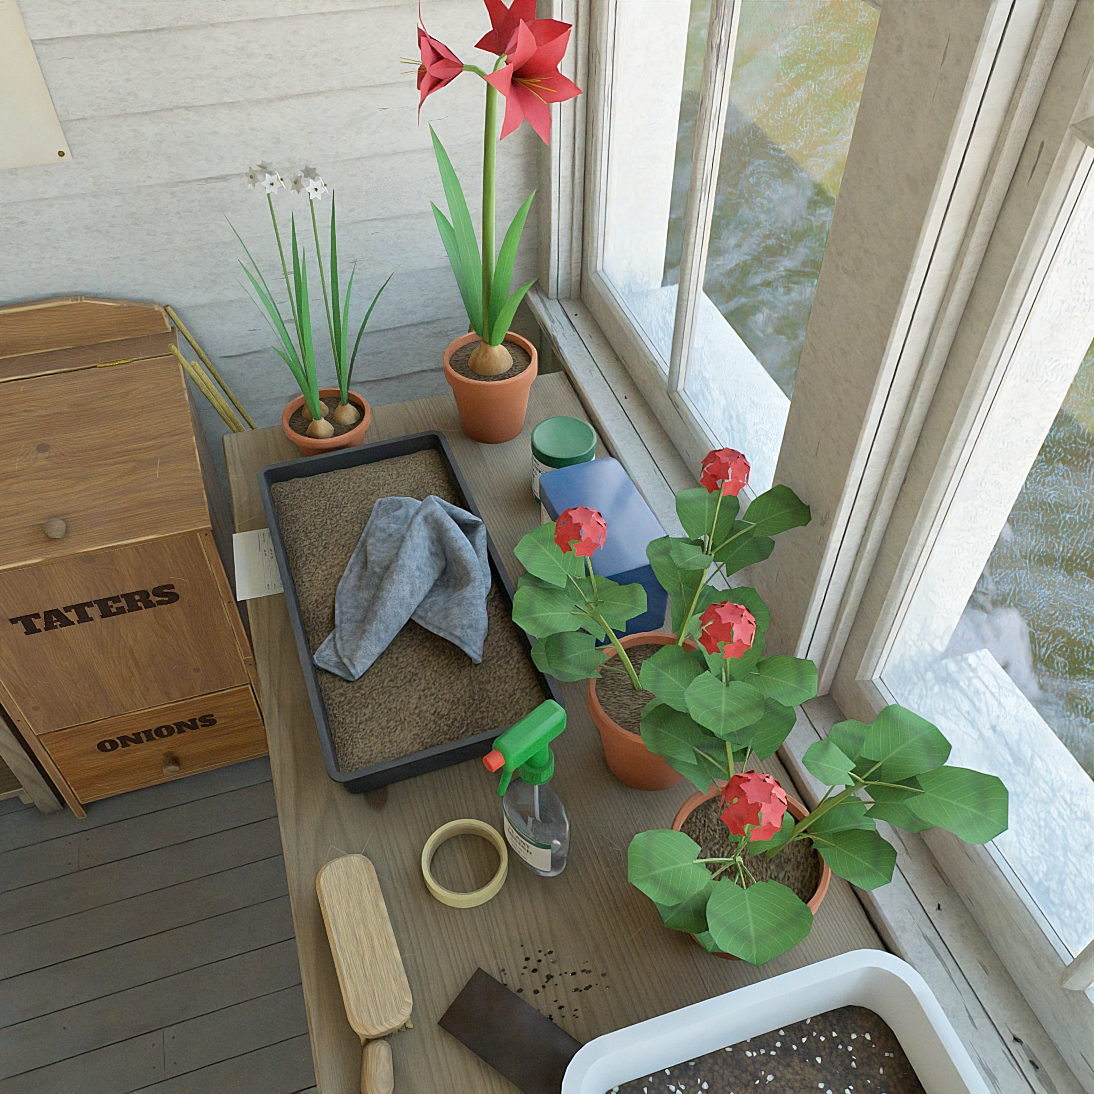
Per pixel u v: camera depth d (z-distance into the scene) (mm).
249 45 1426
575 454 1370
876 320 843
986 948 990
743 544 1050
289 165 1552
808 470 1012
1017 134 712
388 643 1204
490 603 1269
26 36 1332
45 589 1529
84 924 1800
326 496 1405
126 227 1545
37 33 1336
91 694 1716
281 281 1681
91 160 1465
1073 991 892
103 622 1611
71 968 1747
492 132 1250
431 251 1728
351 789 1107
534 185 1701
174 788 1987
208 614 1670
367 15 1447
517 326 1894
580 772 1146
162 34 1386
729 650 821
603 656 1002
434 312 1813
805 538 1050
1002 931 966
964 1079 803
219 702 1829
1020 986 958
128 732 1810
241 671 1792
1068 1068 916
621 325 1620
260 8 1394
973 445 878
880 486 964
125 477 1510
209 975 1738
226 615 1684
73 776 1847
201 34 1400
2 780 1888
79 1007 1703
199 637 1701
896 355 845
